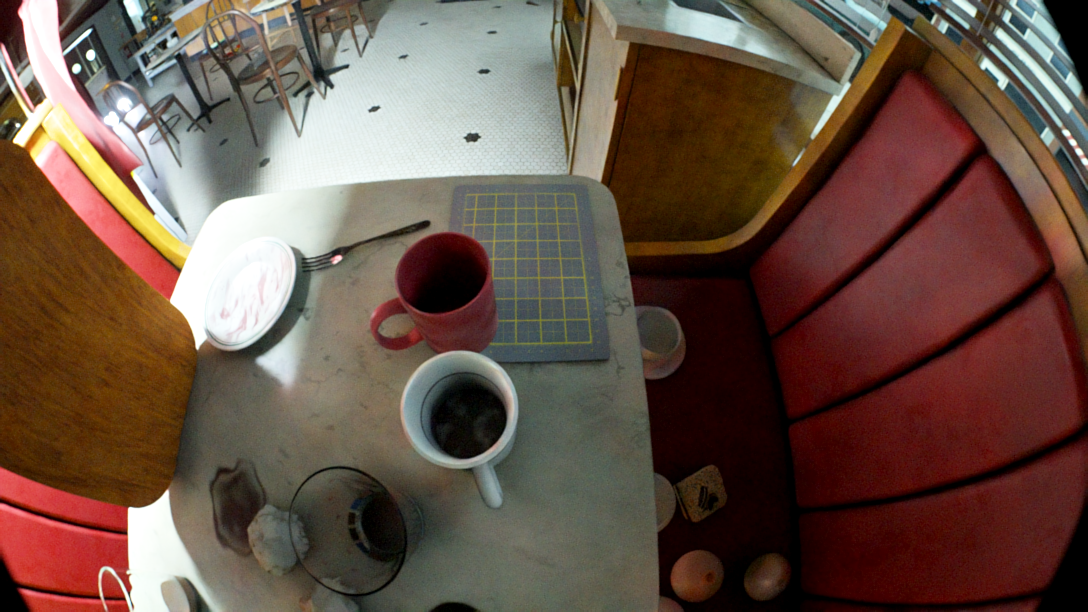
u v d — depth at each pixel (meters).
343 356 0.359
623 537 0.283
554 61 1.817
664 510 0.457
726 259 0.733
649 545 0.279
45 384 0.104
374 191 0.472
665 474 0.565
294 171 1.577
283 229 0.441
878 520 0.309
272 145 1.706
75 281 0.150
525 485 0.307
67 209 0.131
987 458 0.157
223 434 0.304
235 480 0.281
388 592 0.250
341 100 1.894
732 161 0.713
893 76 0.291
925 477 0.250
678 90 0.573
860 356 0.415
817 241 0.521
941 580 0.154
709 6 0.651
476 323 0.309
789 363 0.590
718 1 0.632
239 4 2.582
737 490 0.544
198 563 0.224
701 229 0.929
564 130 1.531
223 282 0.383
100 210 0.395
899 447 0.310
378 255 0.421
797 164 0.515
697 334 0.692
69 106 0.247
